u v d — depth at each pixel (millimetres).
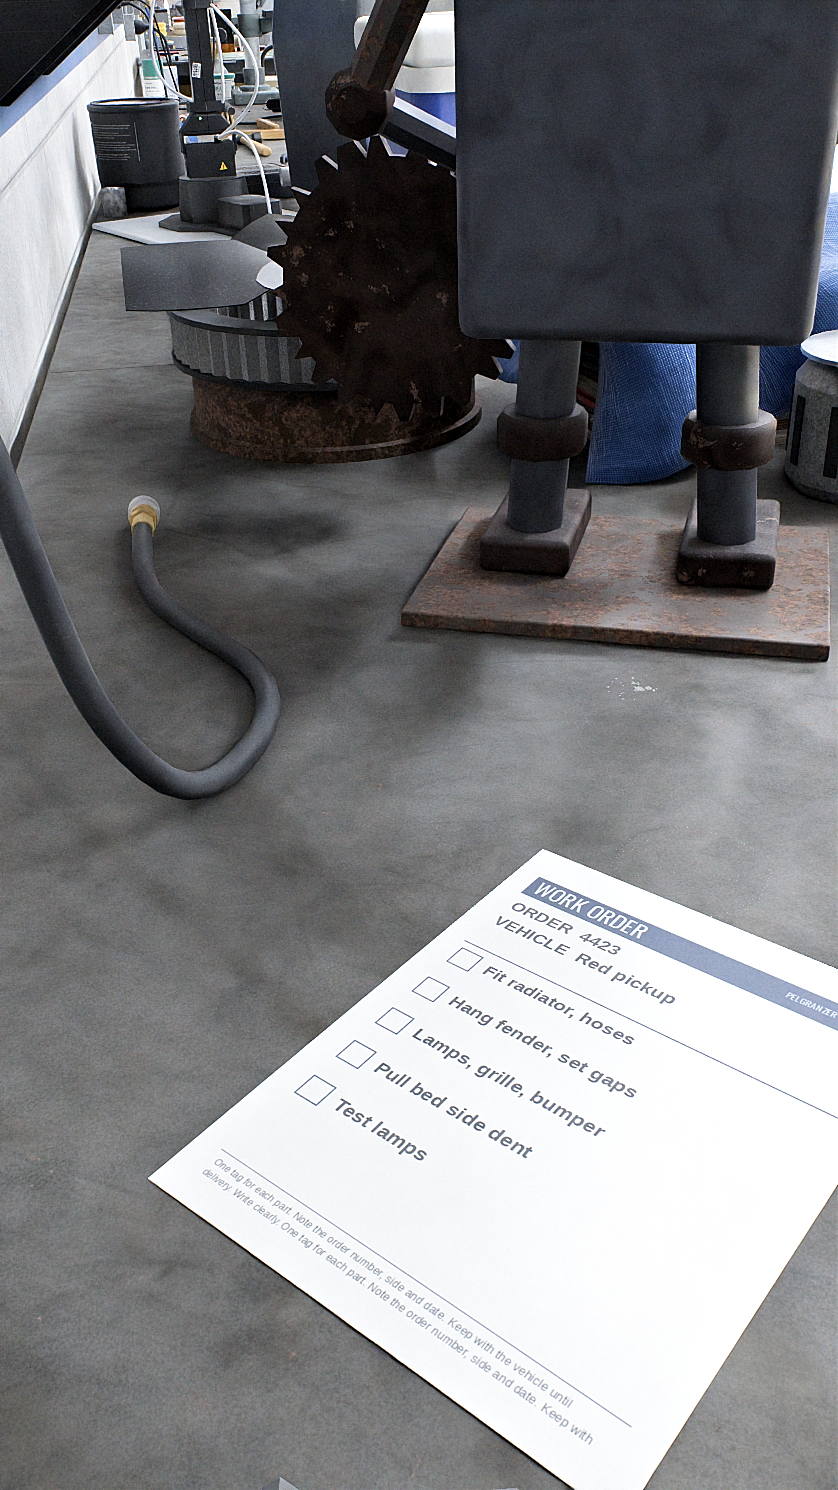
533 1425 425
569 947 631
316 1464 418
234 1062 573
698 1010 590
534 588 974
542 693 856
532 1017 589
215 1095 556
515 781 764
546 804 742
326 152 2542
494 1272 475
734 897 662
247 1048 580
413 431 1297
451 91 1655
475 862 695
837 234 1259
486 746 800
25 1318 467
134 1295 473
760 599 943
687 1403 430
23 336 1592
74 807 756
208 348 1266
